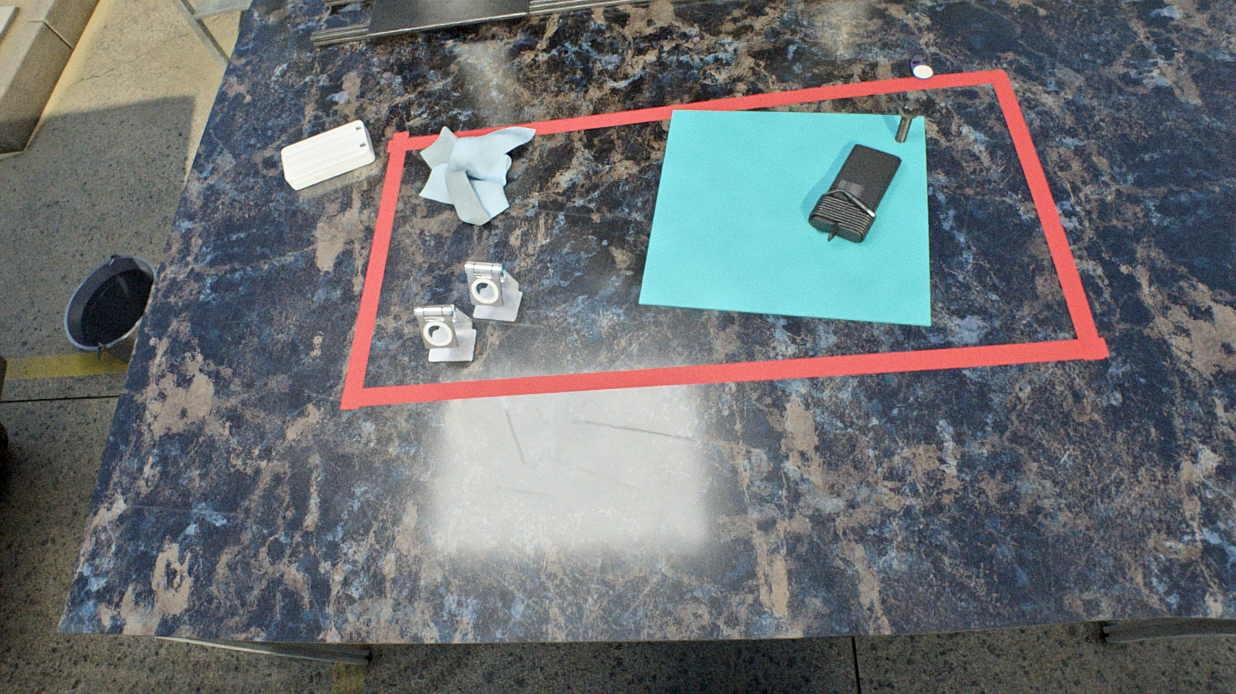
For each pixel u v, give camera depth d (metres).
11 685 1.770
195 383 1.030
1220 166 0.946
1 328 2.333
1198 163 0.953
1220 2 1.074
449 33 1.292
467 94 1.214
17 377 2.226
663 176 1.070
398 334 1.017
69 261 2.421
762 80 1.132
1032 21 1.112
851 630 0.763
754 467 0.857
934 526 0.798
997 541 0.780
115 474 0.982
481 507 0.884
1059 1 1.124
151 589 0.897
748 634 0.777
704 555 0.820
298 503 0.922
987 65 1.082
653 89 1.157
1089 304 0.886
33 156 2.723
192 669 1.724
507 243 1.061
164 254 1.154
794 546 0.811
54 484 2.023
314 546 0.893
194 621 0.870
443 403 0.957
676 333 0.953
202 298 1.099
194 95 2.714
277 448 0.963
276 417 0.985
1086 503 0.782
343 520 0.903
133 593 0.898
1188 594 0.724
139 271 2.104
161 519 0.940
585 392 0.934
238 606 0.872
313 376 1.006
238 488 0.944
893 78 1.096
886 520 0.809
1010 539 0.779
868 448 0.848
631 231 1.038
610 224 1.050
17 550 1.942
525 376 0.957
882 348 0.902
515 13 1.250
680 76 1.161
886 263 0.950
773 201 1.021
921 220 0.972
